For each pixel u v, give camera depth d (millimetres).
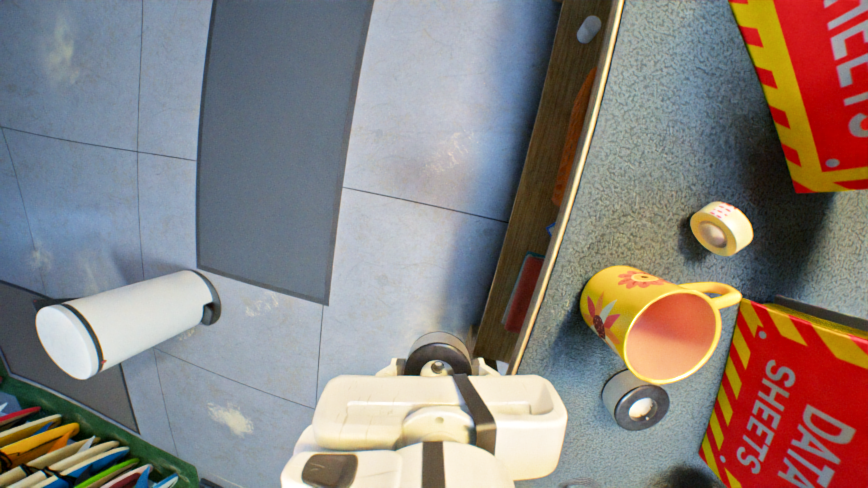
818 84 182
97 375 1666
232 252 1232
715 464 297
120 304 890
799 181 227
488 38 900
